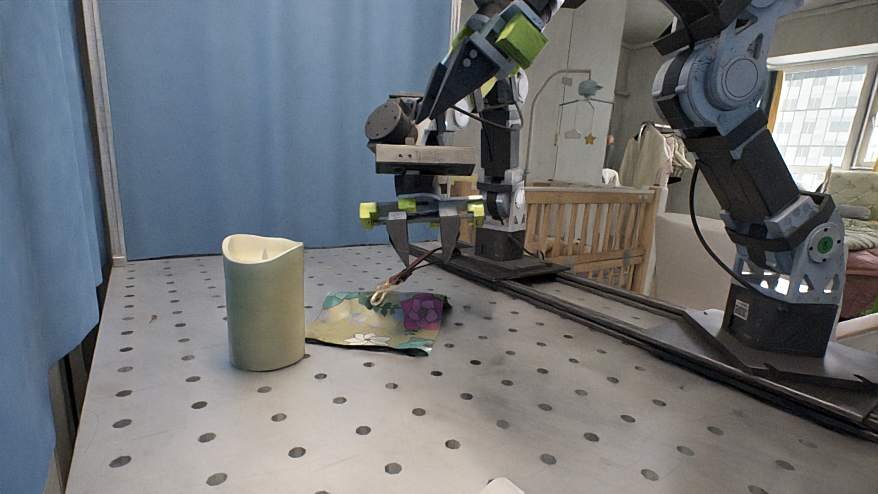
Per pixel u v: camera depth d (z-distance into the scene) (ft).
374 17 3.181
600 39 8.609
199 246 2.882
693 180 1.642
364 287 2.366
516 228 2.698
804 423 1.282
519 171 2.601
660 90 1.376
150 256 2.706
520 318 2.028
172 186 2.723
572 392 1.380
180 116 2.660
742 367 1.406
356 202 3.433
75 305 1.492
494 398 1.316
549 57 7.941
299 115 3.031
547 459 1.079
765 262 1.508
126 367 1.373
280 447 1.038
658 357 1.686
